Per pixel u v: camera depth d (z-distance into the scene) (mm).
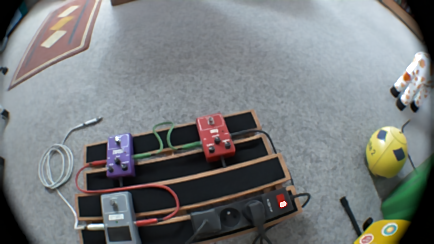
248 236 450
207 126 517
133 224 336
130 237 314
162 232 357
